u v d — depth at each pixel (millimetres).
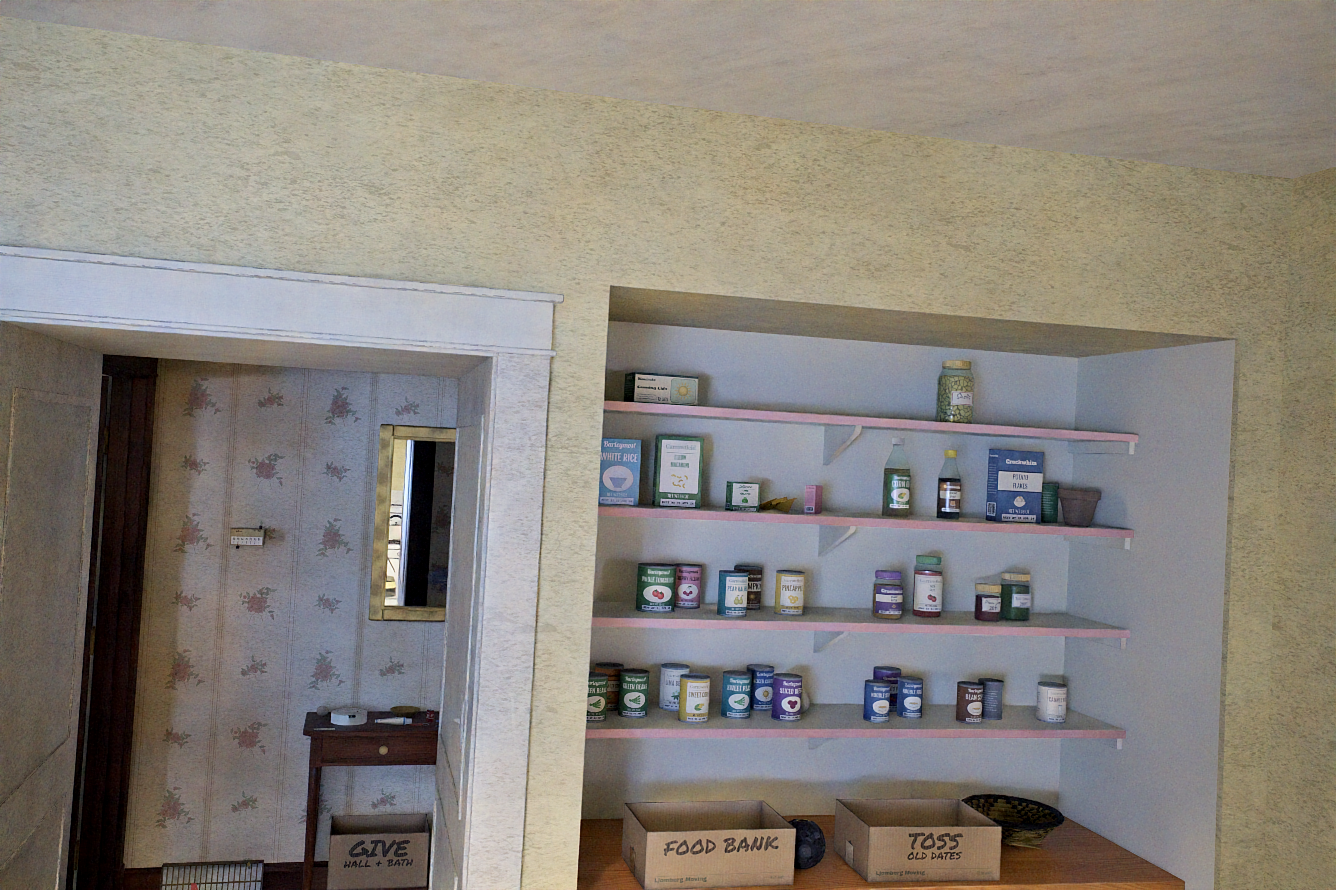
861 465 3449
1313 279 2905
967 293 2783
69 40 2338
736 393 3362
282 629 4737
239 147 2409
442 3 2098
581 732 2565
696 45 2236
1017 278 2813
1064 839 3318
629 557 3287
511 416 2514
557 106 2560
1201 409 3076
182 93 2385
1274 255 2976
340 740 4468
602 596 3269
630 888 2753
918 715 3279
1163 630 3170
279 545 4736
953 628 3174
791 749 3394
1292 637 2905
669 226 2616
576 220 2568
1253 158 2823
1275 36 2062
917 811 3147
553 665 2551
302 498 4757
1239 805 2944
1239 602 2948
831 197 2705
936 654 3501
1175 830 3089
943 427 3170
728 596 3091
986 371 3543
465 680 2701
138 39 2367
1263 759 2961
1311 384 2891
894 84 2403
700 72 2390
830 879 2887
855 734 3107
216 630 4680
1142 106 2471
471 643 2611
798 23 2099
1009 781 3553
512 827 2510
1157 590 3202
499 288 2528
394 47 2344
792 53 2252
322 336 2419
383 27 2236
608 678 3161
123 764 4534
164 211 2375
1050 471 3591
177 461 4650
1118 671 3344
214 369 4683
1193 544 3076
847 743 3434
